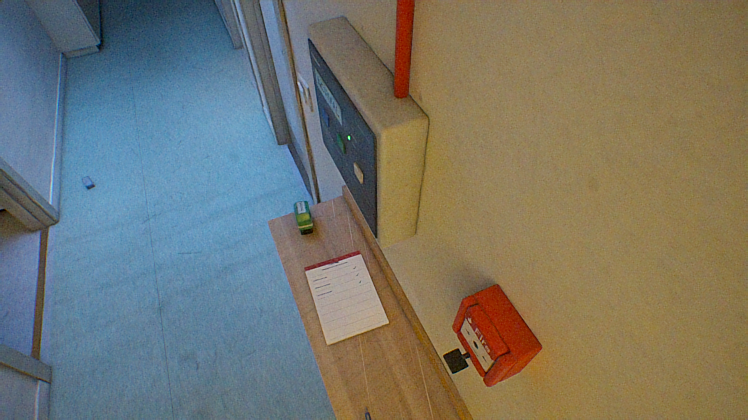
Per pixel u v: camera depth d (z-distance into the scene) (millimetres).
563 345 397
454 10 377
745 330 225
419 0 429
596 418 386
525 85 323
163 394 1740
